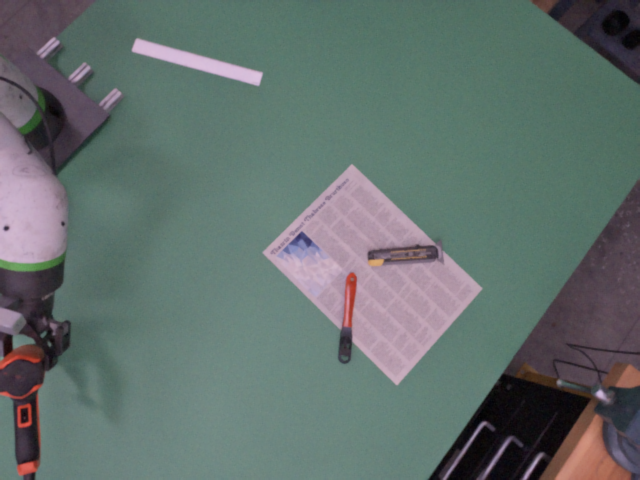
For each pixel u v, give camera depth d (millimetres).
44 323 790
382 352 1064
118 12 1154
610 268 2000
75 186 1075
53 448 981
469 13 1227
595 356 1932
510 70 1208
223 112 1131
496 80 1200
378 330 1072
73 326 1024
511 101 1193
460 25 1219
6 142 740
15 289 724
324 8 1198
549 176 1167
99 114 1081
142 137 1106
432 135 1162
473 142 1167
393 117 1162
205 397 1020
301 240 1093
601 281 1987
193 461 997
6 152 737
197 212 1086
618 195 1172
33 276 725
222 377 1030
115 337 1027
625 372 966
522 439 1173
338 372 1050
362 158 1138
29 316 765
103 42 1138
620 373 972
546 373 1905
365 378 1052
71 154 1065
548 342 1927
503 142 1173
